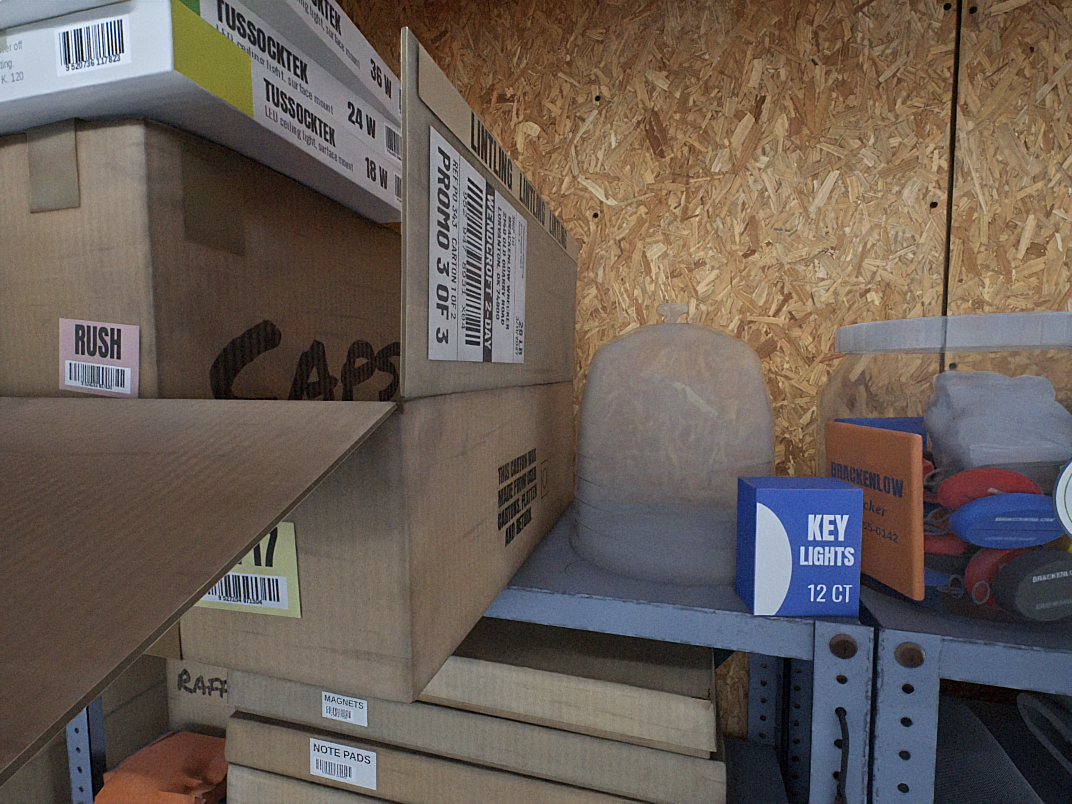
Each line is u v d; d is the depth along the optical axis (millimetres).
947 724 466
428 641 278
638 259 656
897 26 562
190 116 328
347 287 504
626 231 658
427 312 268
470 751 449
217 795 558
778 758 619
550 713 423
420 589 269
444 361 291
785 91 597
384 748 477
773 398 623
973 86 547
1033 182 539
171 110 320
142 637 135
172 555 165
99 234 326
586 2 651
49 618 146
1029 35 531
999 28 538
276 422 247
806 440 617
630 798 419
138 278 319
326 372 476
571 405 650
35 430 274
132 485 209
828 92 585
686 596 388
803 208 600
